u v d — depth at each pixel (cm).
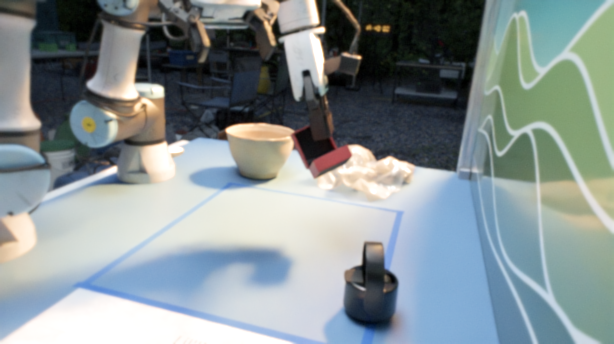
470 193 102.7
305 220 83.0
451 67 744.3
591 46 35.5
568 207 35.2
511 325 48.0
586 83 35.3
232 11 58.7
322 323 54.0
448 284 64.2
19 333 49.5
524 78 60.6
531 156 50.0
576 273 31.6
